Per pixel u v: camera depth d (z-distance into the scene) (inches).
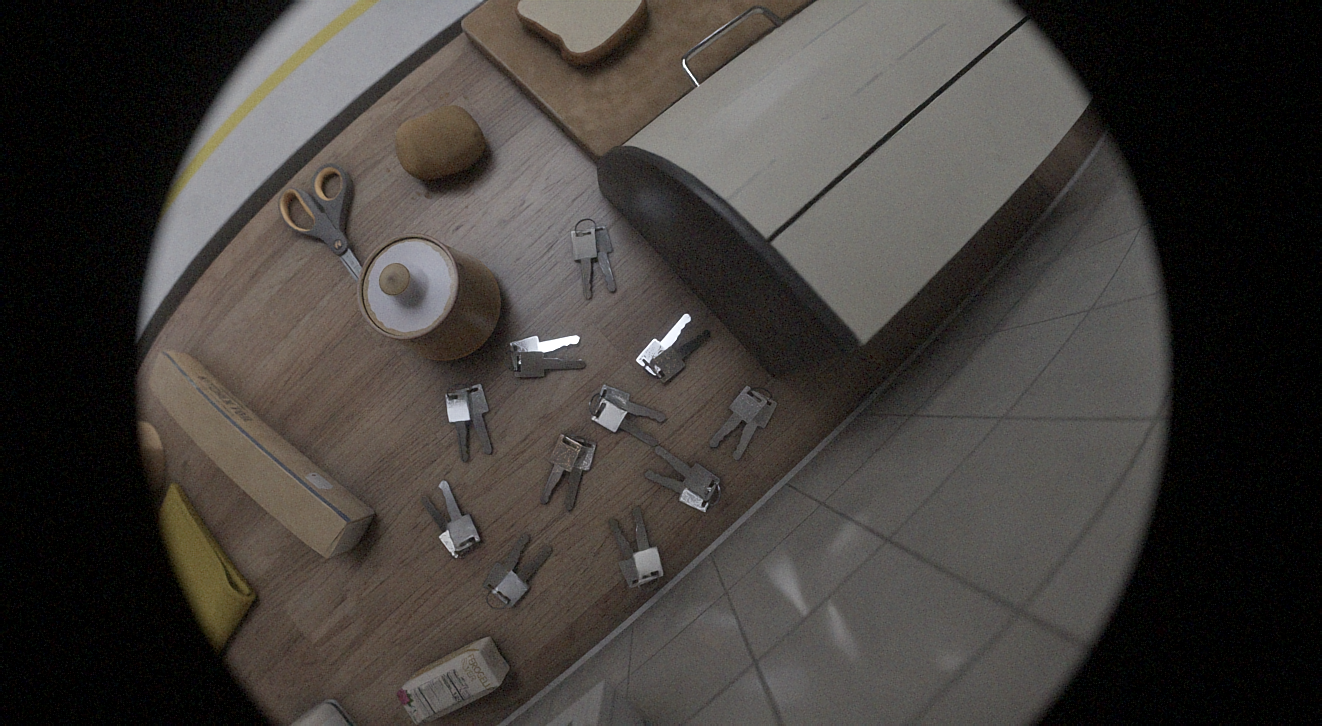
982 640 5.65
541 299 17.78
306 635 16.73
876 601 8.10
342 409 17.43
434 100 18.41
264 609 16.78
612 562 17.06
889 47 11.44
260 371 17.52
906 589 7.75
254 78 20.74
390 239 14.17
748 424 17.29
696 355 17.65
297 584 16.89
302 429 17.36
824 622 8.73
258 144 20.41
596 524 17.16
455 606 16.90
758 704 8.03
